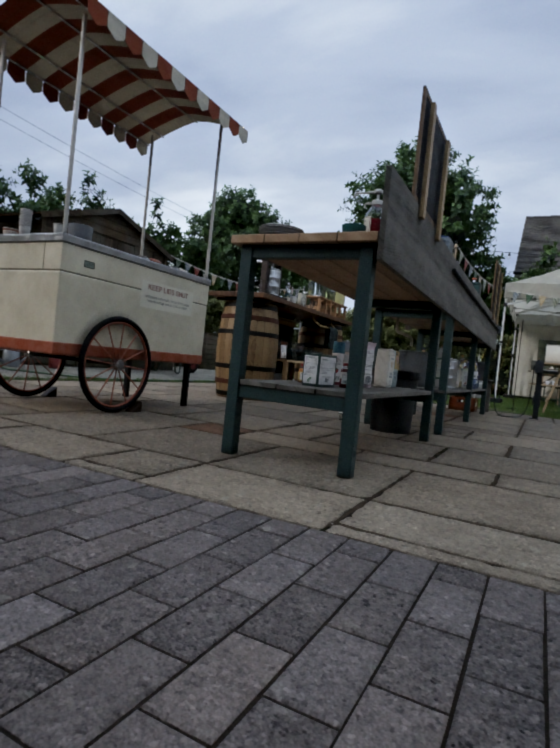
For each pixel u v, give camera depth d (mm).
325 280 2676
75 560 907
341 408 1823
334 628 775
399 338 17085
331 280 2656
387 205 1727
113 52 3028
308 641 732
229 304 4708
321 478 1770
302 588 891
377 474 1934
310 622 777
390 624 797
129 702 563
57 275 2528
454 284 3046
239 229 29442
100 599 783
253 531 1157
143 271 3030
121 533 1060
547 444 3556
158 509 1243
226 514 1275
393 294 2916
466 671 694
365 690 634
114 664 627
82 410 2853
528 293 9468
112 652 650
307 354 2025
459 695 639
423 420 3034
